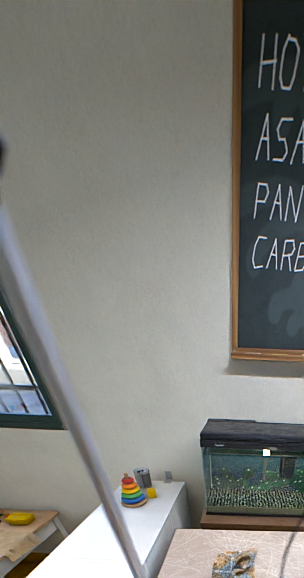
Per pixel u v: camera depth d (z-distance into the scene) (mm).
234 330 891
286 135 630
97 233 750
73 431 300
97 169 673
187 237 753
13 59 573
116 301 854
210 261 787
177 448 1217
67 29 549
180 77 585
